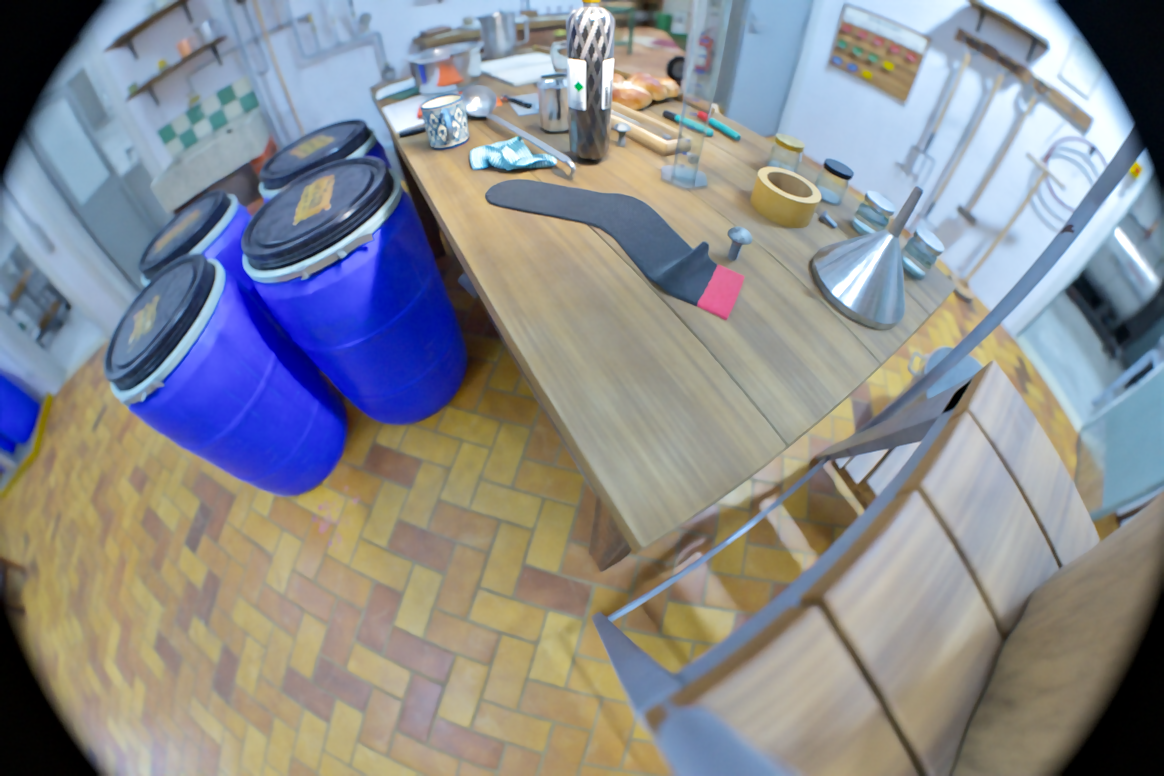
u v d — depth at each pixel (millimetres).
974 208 1506
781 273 435
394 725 785
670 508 293
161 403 555
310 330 787
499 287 417
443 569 1051
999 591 131
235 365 710
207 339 622
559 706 849
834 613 146
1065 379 1399
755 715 123
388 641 924
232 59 1143
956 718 97
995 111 1017
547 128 632
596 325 388
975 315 1646
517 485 1193
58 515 893
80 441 1179
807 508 1131
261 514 1101
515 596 1017
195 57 960
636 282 420
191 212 827
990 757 60
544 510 1152
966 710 98
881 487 419
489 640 947
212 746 590
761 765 66
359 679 850
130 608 786
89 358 1564
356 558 1051
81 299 1293
